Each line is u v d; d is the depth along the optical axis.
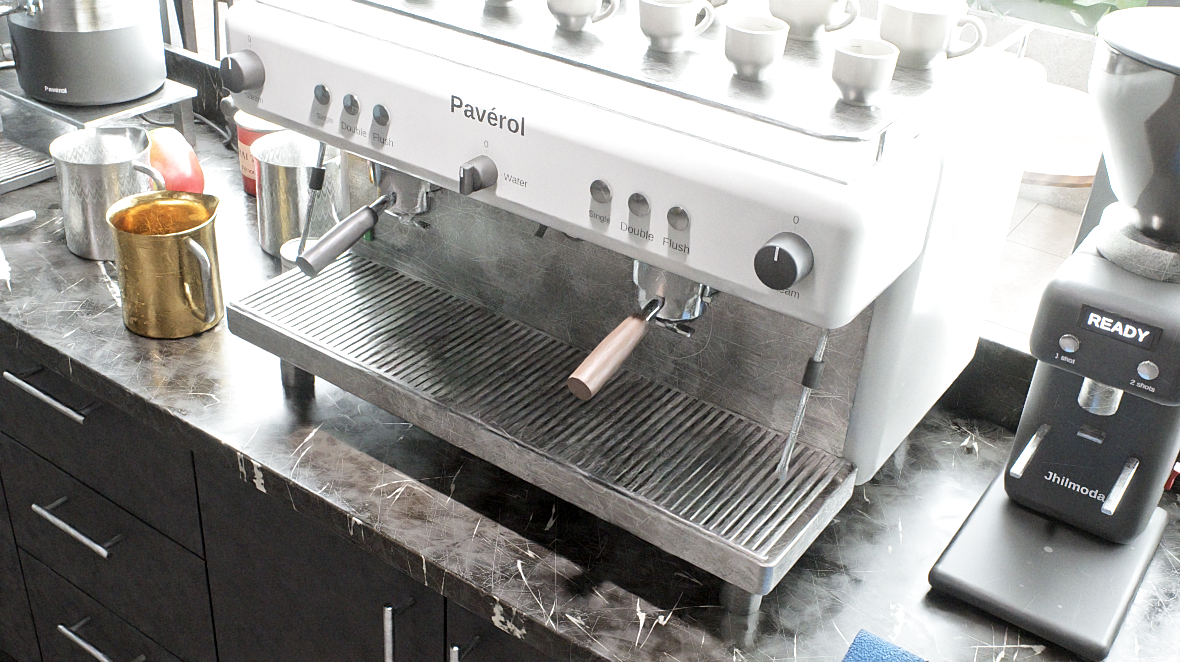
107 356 1.517
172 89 2.038
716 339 1.268
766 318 1.221
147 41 1.961
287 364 1.472
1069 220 4.358
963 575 1.225
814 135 0.963
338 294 1.451
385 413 1.452
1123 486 1.173
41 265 1.702
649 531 1.157
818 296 0.988
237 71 1.253
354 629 1.451
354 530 1.296
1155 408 1.184
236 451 1.372
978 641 1.189
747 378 1.264
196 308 1.551
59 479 1.757
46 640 2.026
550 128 1.083
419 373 1.316
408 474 1.355
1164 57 1.016
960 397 1.529
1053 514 1.297
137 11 1.922
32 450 1.778
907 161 1.027
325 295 1.447
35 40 1.887
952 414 1.529
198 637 1.698
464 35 1.221
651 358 1.330
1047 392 1.244
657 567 1.250
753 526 1.132
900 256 1.053
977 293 1.359
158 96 2.007
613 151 1.051
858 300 0.996
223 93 2.078
